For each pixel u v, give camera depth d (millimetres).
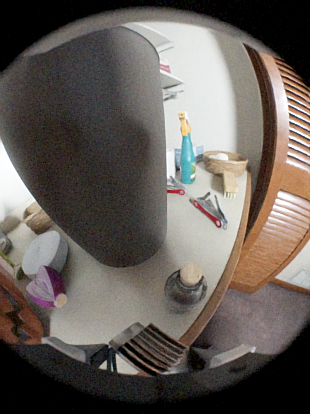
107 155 79
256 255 449
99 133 67
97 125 63
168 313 114
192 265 72
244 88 256
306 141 100
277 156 220
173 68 394
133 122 79
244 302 565
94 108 56
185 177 366
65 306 120
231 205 262
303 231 212
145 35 167
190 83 417
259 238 408
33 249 176
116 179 92
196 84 402
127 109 70
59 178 70
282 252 324
